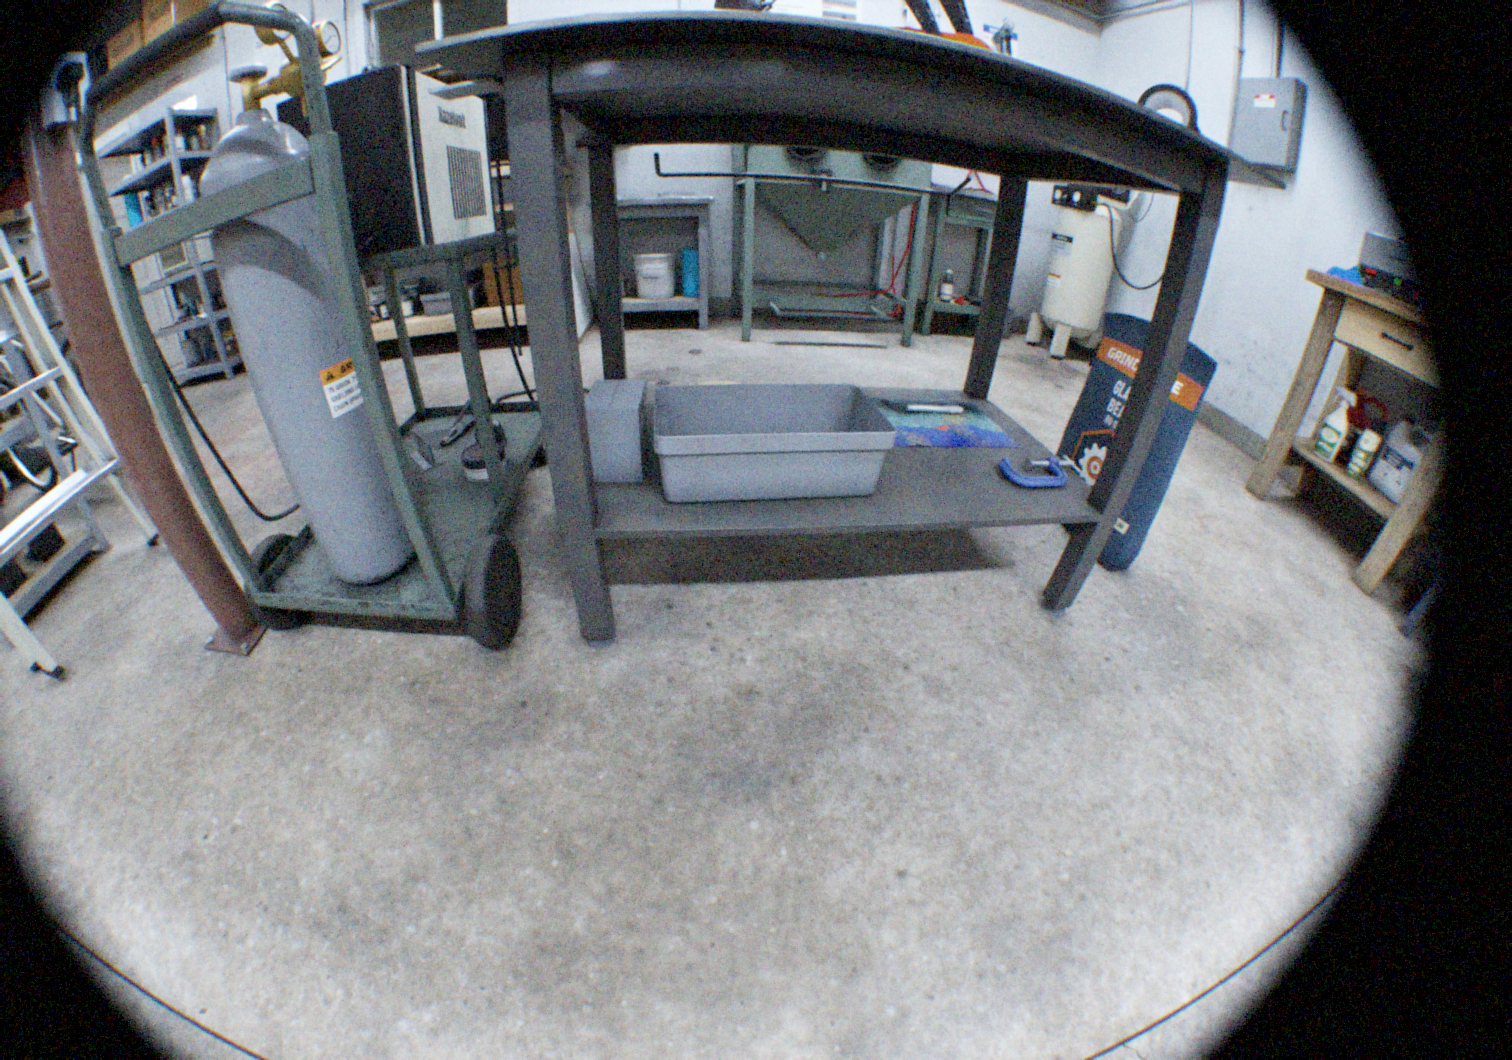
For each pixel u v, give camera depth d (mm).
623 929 461
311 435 595
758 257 2720
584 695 755
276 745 617
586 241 2650
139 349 443
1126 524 887
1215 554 953
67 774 443
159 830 438
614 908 483
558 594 950
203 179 383
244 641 784
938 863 502
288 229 465
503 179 1941
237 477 1383
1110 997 300
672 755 667
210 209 368
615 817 586
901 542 1067
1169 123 320
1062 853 475
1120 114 351
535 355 558
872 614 890
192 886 390
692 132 827
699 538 1096
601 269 975
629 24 326
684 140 836
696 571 1005
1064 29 1770
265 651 779
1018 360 2337
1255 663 648
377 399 514
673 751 673
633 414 742
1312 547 923
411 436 1269
